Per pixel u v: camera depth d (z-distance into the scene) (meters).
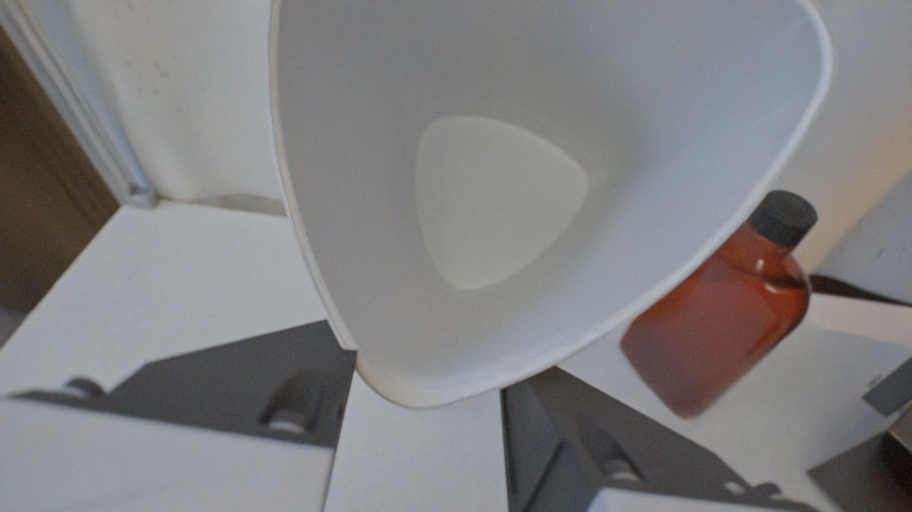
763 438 0.401
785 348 0.458
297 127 0.111
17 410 0.054
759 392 0.428
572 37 0.159
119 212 0.544
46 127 0.710
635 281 0.109
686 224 0.115
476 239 0.256
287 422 0.066
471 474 0.376
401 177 0.226
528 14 0.156
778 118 0.106
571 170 0.255
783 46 0.107
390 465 0.378
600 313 0.104
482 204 0.257
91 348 0.434
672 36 0.132
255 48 0.419
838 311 0.488
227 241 0.522
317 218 0.111
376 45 0.166
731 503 0.071
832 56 0.096
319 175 0.120
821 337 0.467
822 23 0.097
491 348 0.120
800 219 0.268
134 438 0.055
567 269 0.175
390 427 0.398
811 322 0.478
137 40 0.415
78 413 0.056
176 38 0.420
